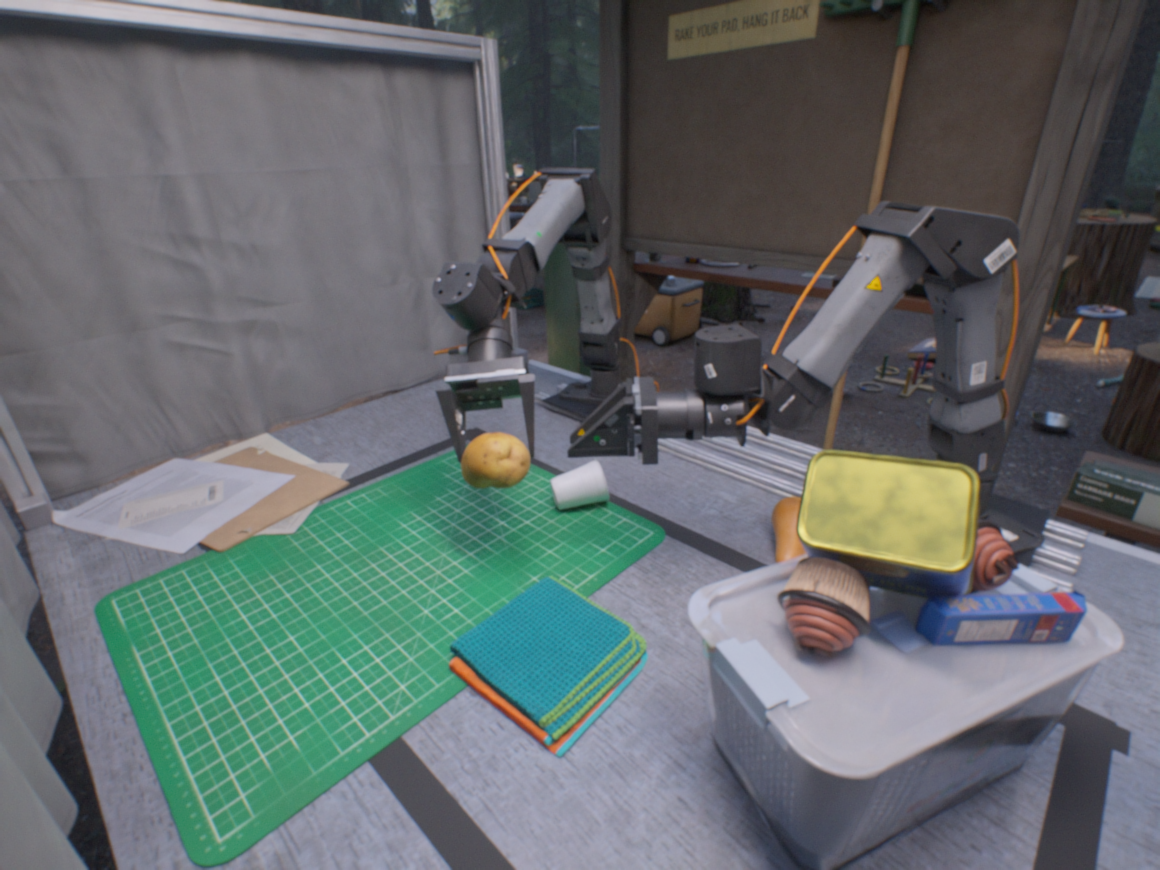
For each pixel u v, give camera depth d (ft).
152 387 3.348
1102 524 4.875
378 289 4.168
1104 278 15.371
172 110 3.046
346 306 4.066
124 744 1.793
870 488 1.471
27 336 2.880
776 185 5.865
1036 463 8.738
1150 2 34.495
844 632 1.370
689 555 2.564
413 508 2.946
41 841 1.103
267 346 3.752
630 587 2.385
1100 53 3.918
